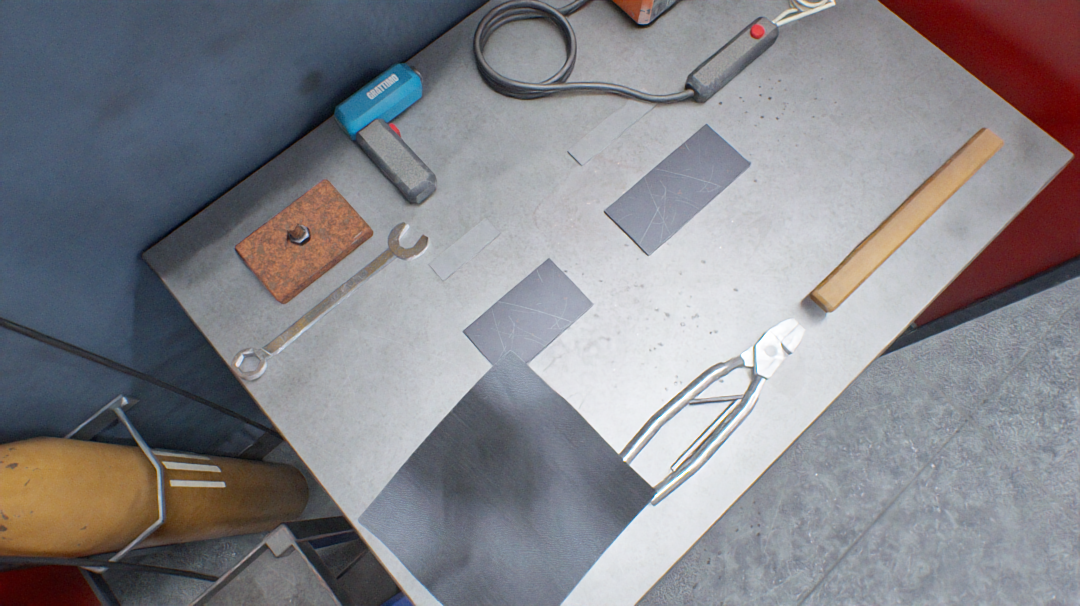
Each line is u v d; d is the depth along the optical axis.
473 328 0.670
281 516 1.316
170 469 0.923
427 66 0.766
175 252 0.698
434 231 0.706
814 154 0.735
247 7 0.579
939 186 0.682
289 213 0.690
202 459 1.046
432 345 0.670
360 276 0.684
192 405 1.052
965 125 0.746
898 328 0.677
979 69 0.800
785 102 0.754
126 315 0.774
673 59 0.770
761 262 0.698
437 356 0.667
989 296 1.029
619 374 0.662
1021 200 0.719
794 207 0.716
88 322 0.737
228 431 1.226
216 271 0.692
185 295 0.685
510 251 0.700
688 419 0.650
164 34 0.543
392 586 1.291
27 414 0.782
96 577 1.110
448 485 0.628
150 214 0.681
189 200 0.705
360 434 0.644
